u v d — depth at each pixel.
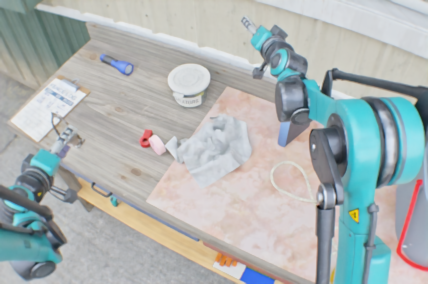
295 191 1.131
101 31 1.547
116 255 1.861
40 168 0.642
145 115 1.334
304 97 0.642
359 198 0.348
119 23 1.513
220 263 1.588
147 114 1.336
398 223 1.013
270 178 1.162
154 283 1.771
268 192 1.131
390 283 0.934
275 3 1.061
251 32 0.858
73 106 1.366
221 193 1.132
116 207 1.795
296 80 0.664
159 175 1.176
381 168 0.332
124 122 1.315
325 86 0.661
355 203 0.353
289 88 0.648
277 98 0.686
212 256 1.639
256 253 1.011
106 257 1.853
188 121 1.312
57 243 0.529
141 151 1.235
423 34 0.880
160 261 1.845
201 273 1.805
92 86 1.437
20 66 2.506
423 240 0.869
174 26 1.390
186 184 1.153
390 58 1.017
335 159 0.352
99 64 1.520
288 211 1.090
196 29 1.320
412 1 0.908
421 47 0.913
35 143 1.267
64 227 1.955
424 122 0.335
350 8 0.946
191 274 1.802
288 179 1.158
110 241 1.910
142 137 1.247
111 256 1.857
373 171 0.326
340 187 0.303
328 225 0.306
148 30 1.471
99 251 1.873
